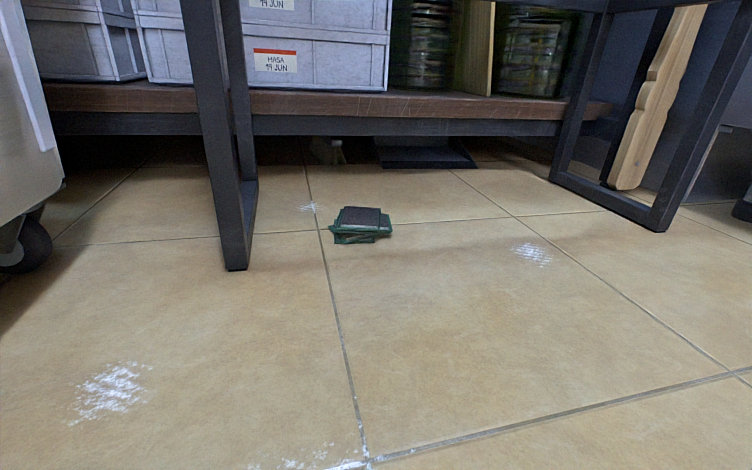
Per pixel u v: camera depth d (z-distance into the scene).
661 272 0.459
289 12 0.569
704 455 0.241
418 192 0.679
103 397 0.254
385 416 0.253
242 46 0.512
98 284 0.370
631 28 0.796
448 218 0.576
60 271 0.386
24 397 0.250
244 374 0.279
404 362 0.299
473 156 0.962
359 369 0.290
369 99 0.627
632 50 0.798
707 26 0.655
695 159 0.516
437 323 0.346
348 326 0.335
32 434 0.228
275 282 0.391
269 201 0.597
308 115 0.620
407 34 0.697
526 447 0.239
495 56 0.733
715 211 0.680
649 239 0.548
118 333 0.310
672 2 0.523
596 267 0.461
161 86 0.569
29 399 0.249
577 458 0.234
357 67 0.633
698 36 0.670
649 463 0.234
